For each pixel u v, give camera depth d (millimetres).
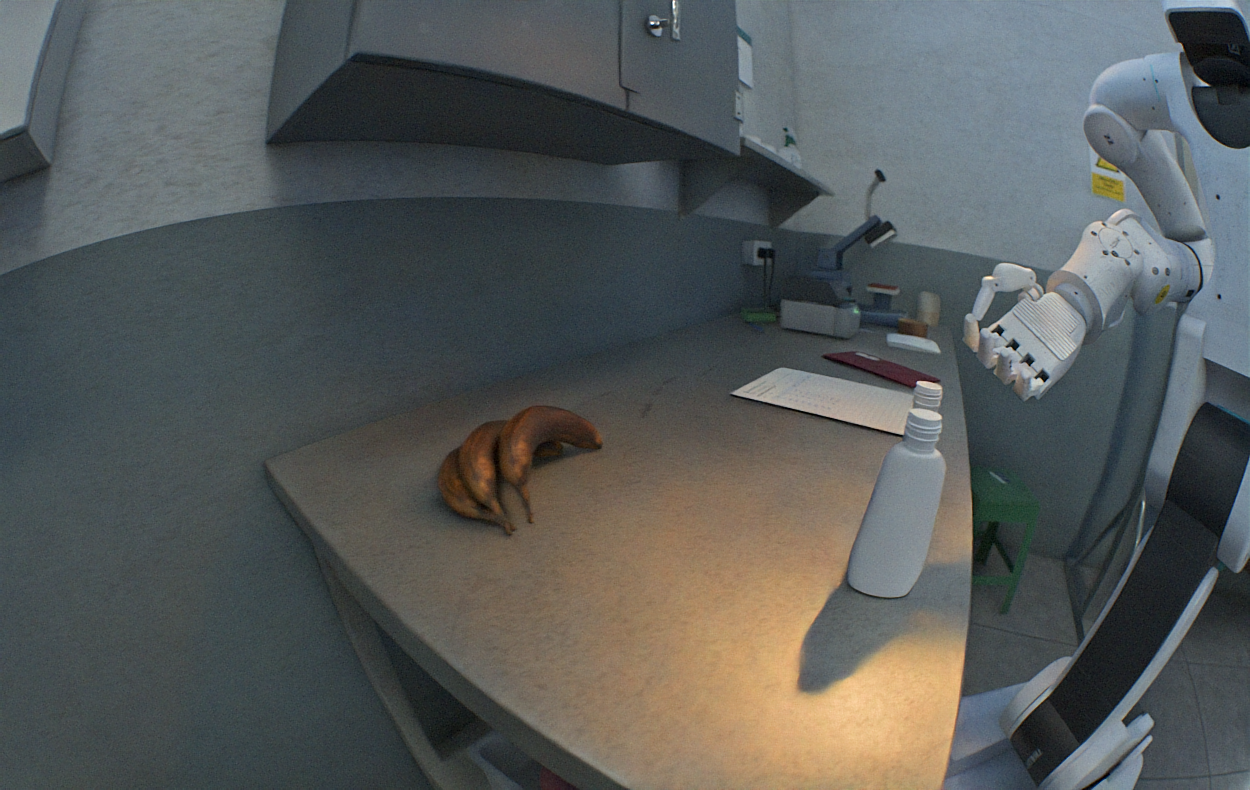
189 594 392
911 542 277
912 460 264
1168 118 194
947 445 545
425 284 641
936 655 235
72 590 238
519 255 773
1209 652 576
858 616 282
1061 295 310
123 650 291
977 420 1642
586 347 965
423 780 760
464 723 851
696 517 413
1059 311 305
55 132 147
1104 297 271
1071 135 1055
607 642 274
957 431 590
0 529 148
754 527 396
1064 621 1126
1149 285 254
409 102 379
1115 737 254
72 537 249
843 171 1713
